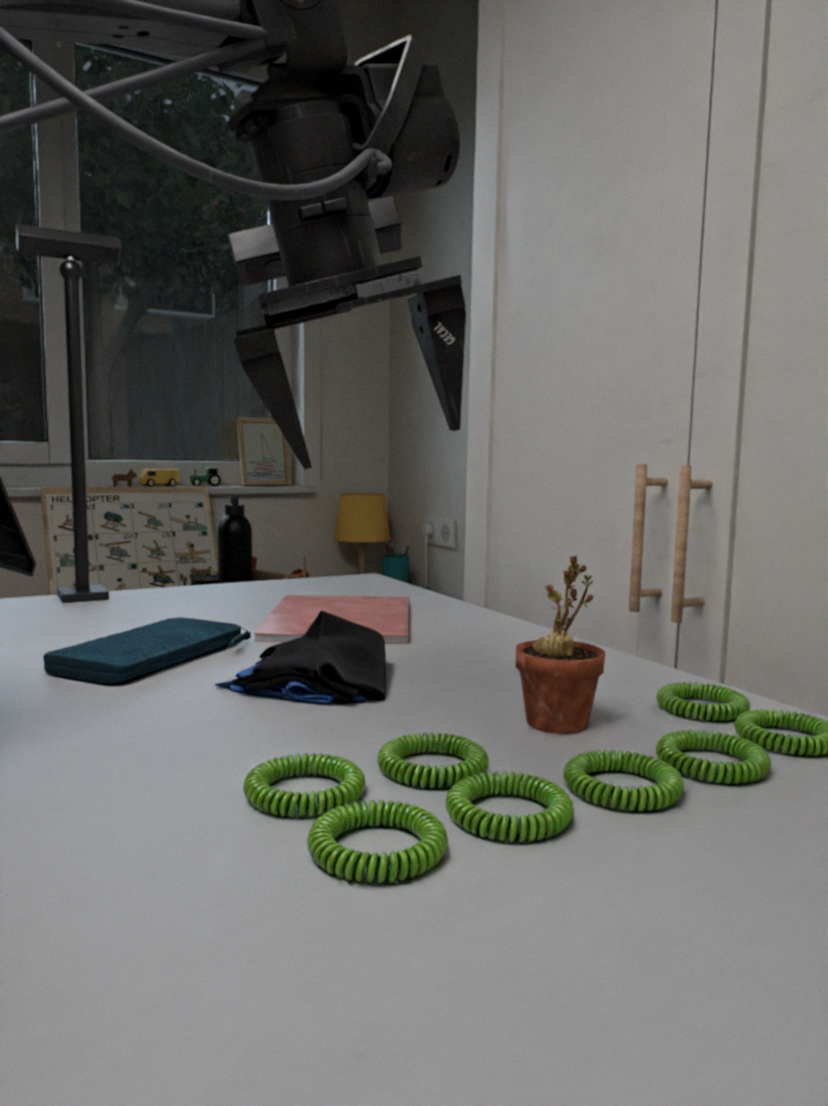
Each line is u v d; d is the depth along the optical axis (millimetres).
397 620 958
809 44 752
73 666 725
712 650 875
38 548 2192
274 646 758
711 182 846
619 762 536
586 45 1009
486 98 1185
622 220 971
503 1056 287
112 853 423
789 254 781
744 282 817
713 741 578
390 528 2699
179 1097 266
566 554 1091
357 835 448
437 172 532
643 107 933
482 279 1216
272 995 316
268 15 440
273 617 962
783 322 790
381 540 2475
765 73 792
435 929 361
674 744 562
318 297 490
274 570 2538
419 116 507
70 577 2068
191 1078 274
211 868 410
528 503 1158
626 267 969
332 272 488
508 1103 266
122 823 457
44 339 2212
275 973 329
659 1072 281
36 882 394
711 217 848
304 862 418
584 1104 266
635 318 960
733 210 824
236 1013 306
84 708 652
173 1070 277
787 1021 307
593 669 602
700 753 579
